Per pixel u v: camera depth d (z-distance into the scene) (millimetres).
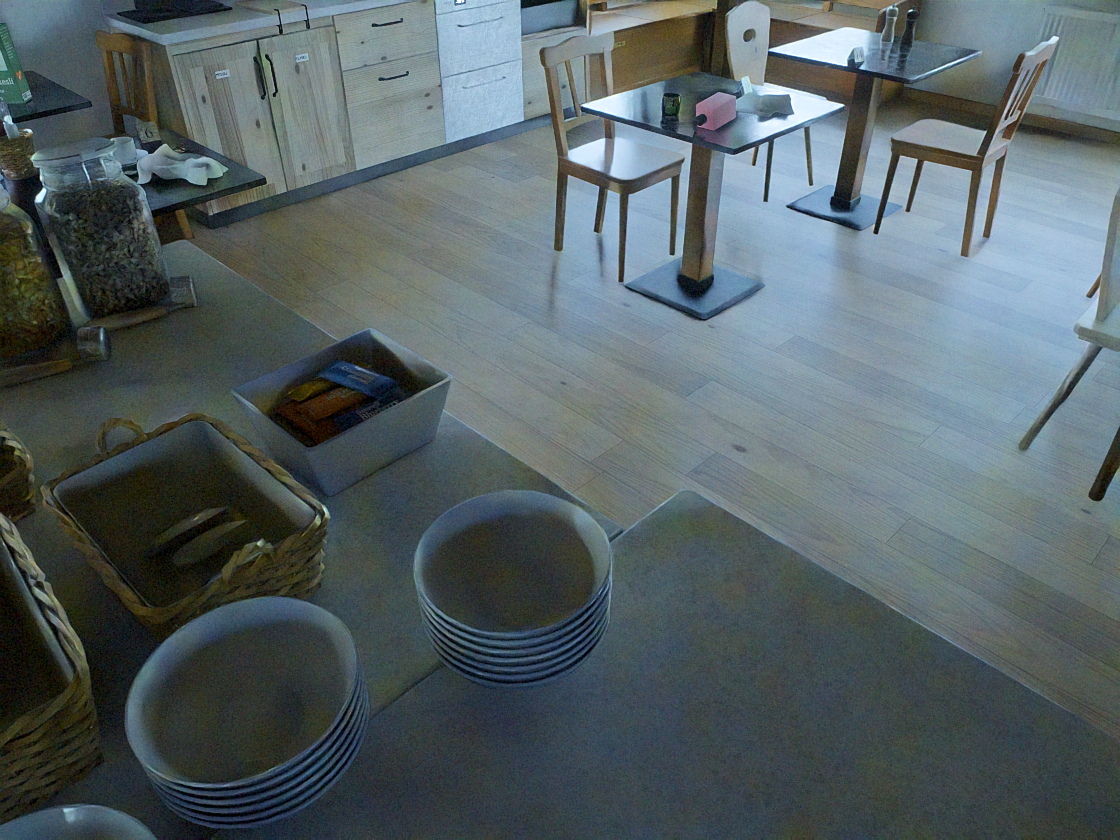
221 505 908
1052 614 2123
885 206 3901
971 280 3604
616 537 883
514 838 624
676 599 811
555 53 3349
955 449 2667
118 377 1129
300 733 623
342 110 4210
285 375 985
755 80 4343
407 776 665
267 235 4007
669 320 3334
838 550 2311
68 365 1127
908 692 725
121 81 3999
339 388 960
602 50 3530
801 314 3369
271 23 3762
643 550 864
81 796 650
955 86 5572
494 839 624
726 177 4592
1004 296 3487
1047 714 706
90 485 831
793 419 2800
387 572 841
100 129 4023
